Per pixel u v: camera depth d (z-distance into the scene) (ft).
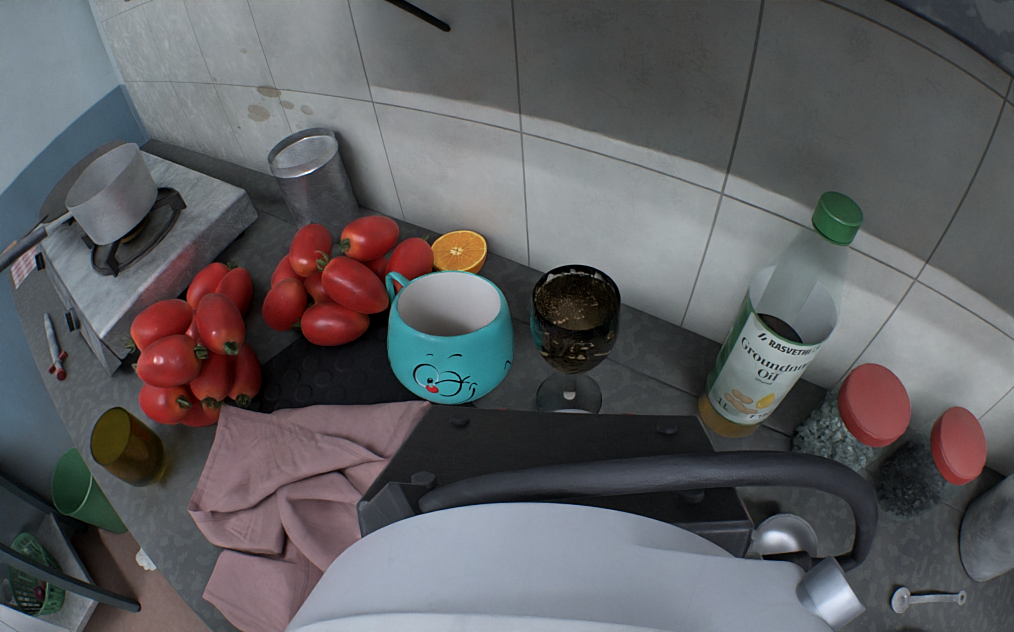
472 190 1.892
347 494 1.445
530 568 0.180
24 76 2.052
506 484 0.255
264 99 2.124
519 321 1.920
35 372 3.141
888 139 0.881
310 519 1.392
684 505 0.333
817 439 1.394
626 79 1.206
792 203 1.195
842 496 0.237
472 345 1.424
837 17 0.750
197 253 2.053
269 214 2.459
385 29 1.461
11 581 2.387
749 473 0.222
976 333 1.018
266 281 2.148
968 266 0.922
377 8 1.400
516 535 0.203
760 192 1.234
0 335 2.663
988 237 0.822
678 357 1.761
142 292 1.834
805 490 1.399
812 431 1.366
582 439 0.451
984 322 0.975
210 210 2.096
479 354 1.449
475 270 1.982
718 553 0.214
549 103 1.401
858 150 0.959
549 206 1.742
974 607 0.923
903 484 1.224
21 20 1.699
